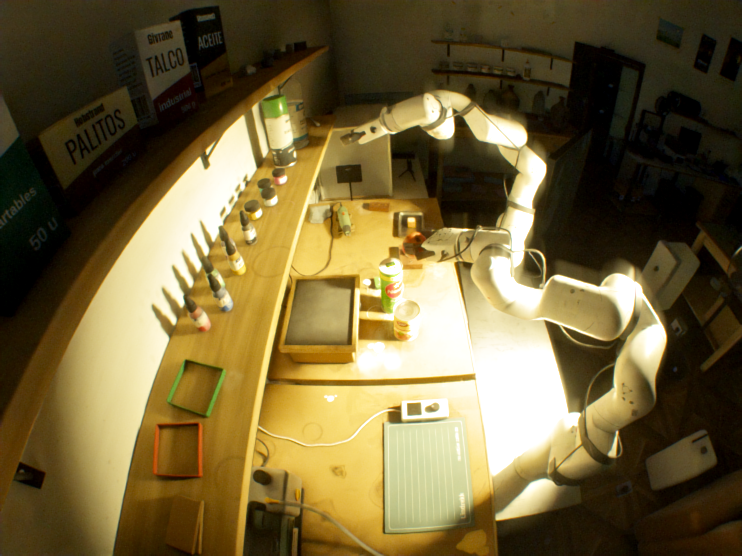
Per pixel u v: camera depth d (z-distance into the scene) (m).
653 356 0.381
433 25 2.070
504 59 2.235
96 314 0.300
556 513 1.130
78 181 0.180
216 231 0.653
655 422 1.331
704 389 1.367
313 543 0.562
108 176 0.217
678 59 1.765
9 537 0.102
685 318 1.819
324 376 0.894
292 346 0.843
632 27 1.700
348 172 1.505
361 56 2.299
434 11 1.974
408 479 0.673
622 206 2.628
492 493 0.624
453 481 0.658
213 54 0.375
